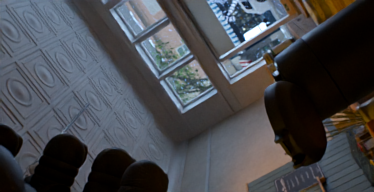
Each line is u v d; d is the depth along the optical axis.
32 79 4.188
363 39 0.282
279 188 4.095
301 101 0.274
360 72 0.286
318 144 0.262
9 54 4.072
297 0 0.939
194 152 6.441
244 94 6.778
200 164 5.901
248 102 6.820
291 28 1.086
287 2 6.211
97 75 5.684
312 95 0.294
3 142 0.110
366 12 0.286
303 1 0.855
